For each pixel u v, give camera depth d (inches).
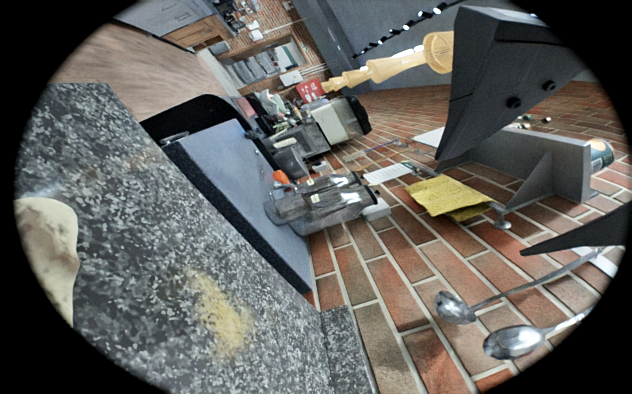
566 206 22.88
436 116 70.40
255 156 33.02
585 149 19.22
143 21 84.88
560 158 22.28
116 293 6.40
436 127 60.92
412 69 143.26
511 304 16.68
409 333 17.63
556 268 17.60
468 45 3.18
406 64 76.40
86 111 8.80
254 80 371.59
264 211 24.03
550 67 3.39
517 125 33.89
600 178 24.27
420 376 14.26
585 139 32.11
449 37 39.86
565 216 21.98
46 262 4.58
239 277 12.98
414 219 30.35
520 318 15.35
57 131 7.10
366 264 26.20
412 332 17.62
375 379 15.04
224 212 18.77
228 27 136.22
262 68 367.39
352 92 290.87
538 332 11.84
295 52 460.43
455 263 22.12
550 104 49.21
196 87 141.01
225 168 20.96
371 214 32.74
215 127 24.34
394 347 16.87
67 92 8.06
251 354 9.97
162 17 89.10
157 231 9.45
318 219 29.06
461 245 23.84
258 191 25.80
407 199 35.11
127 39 85.60
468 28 3.04
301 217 27.86
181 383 6.13
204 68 183.91
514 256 20.30
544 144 23.33
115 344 5.32
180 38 126.44
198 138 19.10
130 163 9.99
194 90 134.82
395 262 25.11
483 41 2.93
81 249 6.17
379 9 130.68
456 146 4.67
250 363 9.51
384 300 21.16
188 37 129.22
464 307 17.25
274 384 9.83
